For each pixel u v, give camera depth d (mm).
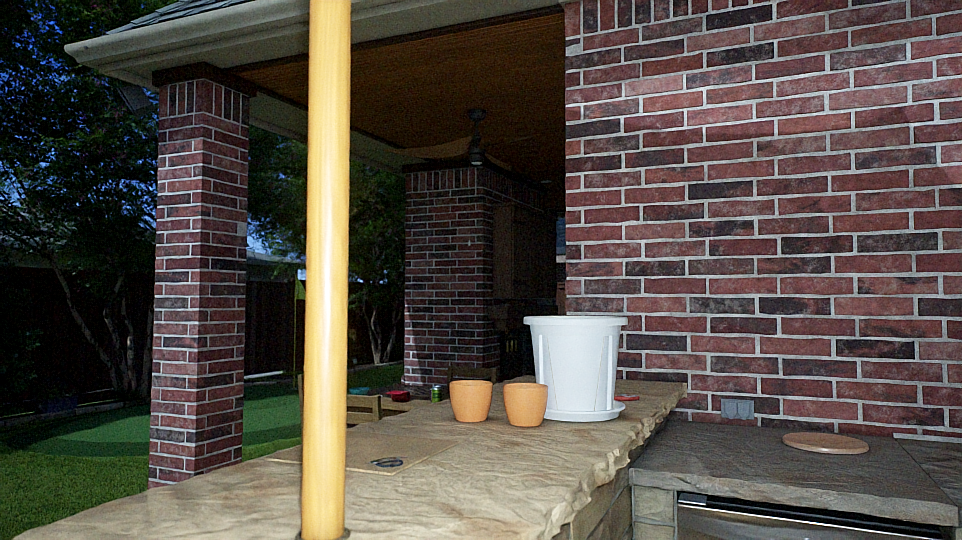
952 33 2273
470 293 6155
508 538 886
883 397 2300
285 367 12516
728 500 1790
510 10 3044
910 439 2246
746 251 2505
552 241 7393
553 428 1643
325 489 870
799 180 2443
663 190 2645
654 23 2696
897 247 2305
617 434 1573
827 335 2382
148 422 6901
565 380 1749
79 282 8512
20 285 8136
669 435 2281
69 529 925
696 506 1746
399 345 15492
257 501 1047
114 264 8321
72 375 8713
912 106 2307
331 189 892
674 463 1890
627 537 1784
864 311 2336
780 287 2450
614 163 2731
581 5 2830
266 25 3189
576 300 2772
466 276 6181
